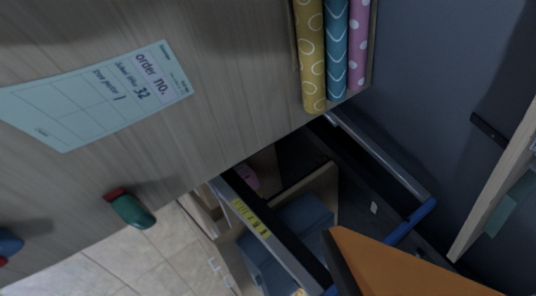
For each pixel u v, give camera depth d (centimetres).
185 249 248.5
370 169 129.8
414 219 93.7
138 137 60.4
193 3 53.5
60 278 199.3
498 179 54.6
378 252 7.9
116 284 226.1
